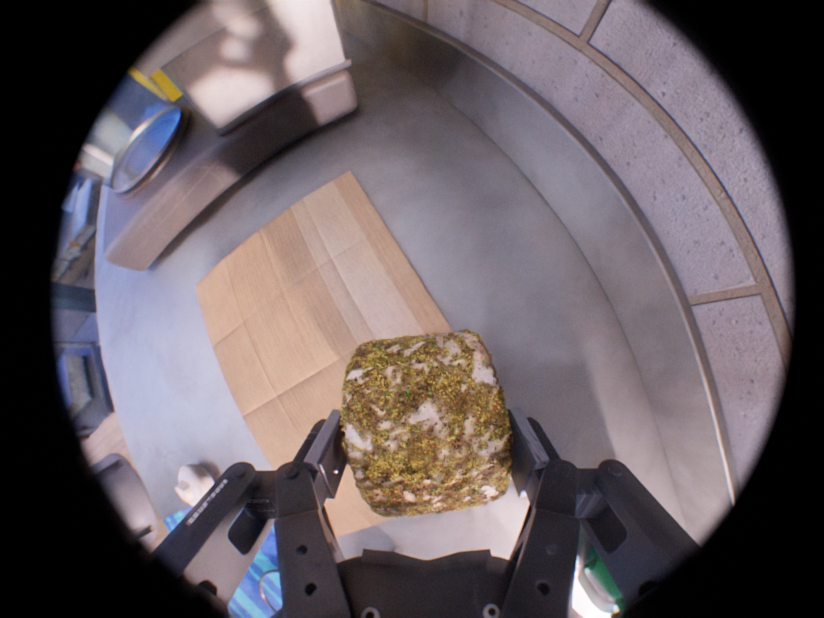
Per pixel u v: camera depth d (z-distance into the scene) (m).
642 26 0.054
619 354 0.189
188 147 0.146
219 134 0.139
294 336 0.184
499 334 0.191
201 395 0.175
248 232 0.203
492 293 0.197
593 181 0.145
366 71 0.248
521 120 0.169
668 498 0.156
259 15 0.078
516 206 0.210
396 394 0.088
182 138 0.149
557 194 0.191
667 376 0.147
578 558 0.148
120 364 0.173
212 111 0.118
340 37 0.124
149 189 0.139
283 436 0.169
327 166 0.215
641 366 0.180
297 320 0.186
